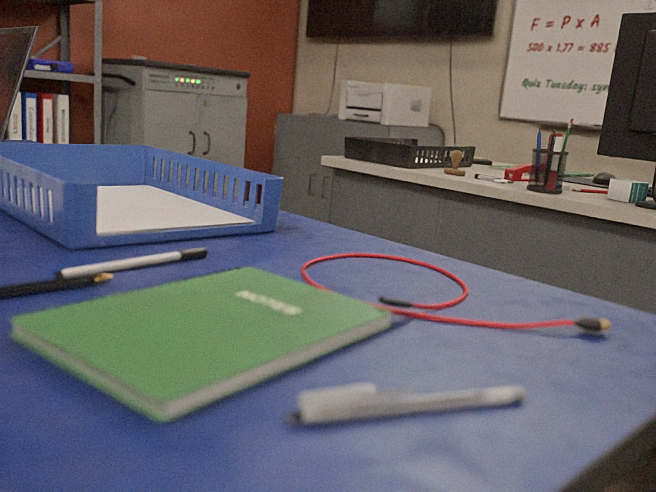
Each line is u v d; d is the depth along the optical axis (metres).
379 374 0.384
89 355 0.347
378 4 3.852
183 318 0.414
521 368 0.413
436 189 1.687
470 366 0.409
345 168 1.873
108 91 3.403
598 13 3.019
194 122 3.378
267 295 0.477
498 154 3.481
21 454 0.272
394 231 1.803
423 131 3.564
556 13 3.163
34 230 0.661
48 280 0.476
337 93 4.292
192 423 0.309
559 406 0.363
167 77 3.231
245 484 0.265
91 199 0.594
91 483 0.257
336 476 0.276
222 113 3.488
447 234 1.676
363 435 0.312
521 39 3.307
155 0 3.714
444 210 1.675
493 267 1.588
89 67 3.532
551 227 1.469
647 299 1.334
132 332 0.384
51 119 3.108
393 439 0.311
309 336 0.403
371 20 3.903
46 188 0.612
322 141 3.690
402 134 3.442
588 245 1.412
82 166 0.924
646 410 0.368
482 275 0.641
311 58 4.436
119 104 3.346
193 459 0.279
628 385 0.401
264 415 0.323
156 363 0.344
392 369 0.393
